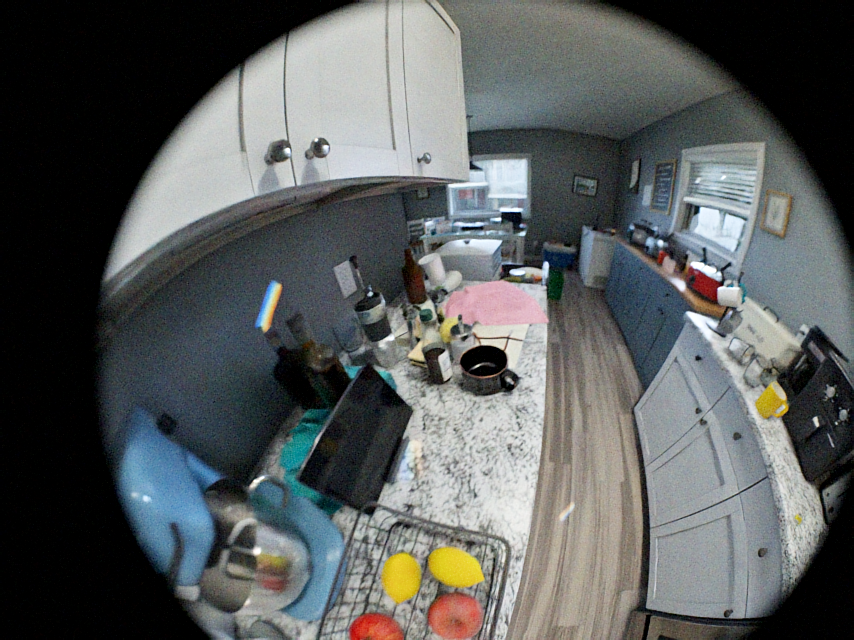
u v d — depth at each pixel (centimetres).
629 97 76.2
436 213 381.5
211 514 9.1
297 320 26.9
